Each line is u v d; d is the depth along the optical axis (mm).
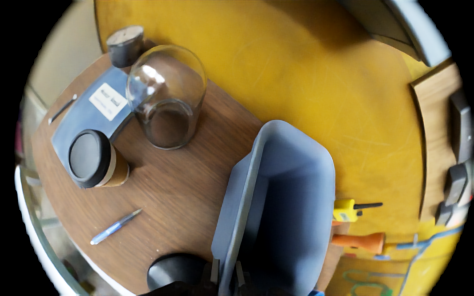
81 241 86
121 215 150
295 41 146
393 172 187
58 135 88
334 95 179
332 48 125
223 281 76
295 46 153
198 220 206
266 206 251
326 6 80
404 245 234
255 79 238
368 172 239
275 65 195
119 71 178
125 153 178
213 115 269
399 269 421
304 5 94
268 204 248
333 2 70
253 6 123
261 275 144
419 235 189
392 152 166
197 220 205
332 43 120
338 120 207
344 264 1147
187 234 191
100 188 141
